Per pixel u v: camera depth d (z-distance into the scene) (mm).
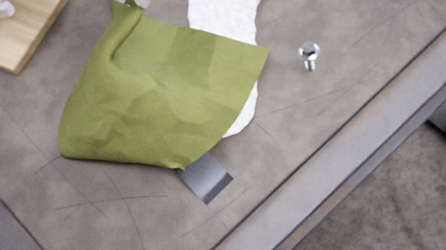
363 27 741
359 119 707
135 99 657
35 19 791
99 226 692
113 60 667
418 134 1336
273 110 716
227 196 685
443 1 740
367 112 709
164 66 740
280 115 713
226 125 700
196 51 750
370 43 732
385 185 1304
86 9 806
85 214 700
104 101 663
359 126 704
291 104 716
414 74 719
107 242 684
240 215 675
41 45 794
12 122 757
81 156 707
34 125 751
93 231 691
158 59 747
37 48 793
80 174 719
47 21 791
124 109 659
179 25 777
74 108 705
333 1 760
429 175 1299
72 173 721
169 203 691
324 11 757
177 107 675
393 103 709
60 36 795
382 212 1284
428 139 1329
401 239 1258
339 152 695
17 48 778
